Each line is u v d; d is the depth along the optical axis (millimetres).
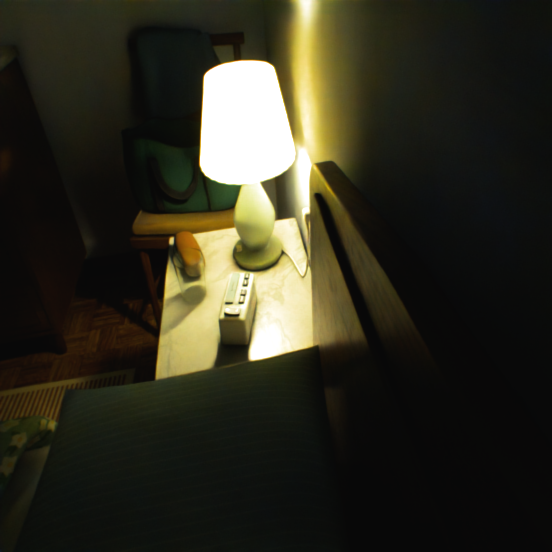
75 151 1865
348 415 572
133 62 1729
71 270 1877
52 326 1685
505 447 239
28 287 1586
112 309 1976
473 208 340
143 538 473
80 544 477
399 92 459
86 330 1892
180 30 1563
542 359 282
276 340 956
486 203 322
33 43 1656
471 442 256
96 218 2027
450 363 286
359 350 468
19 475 781
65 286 1799
